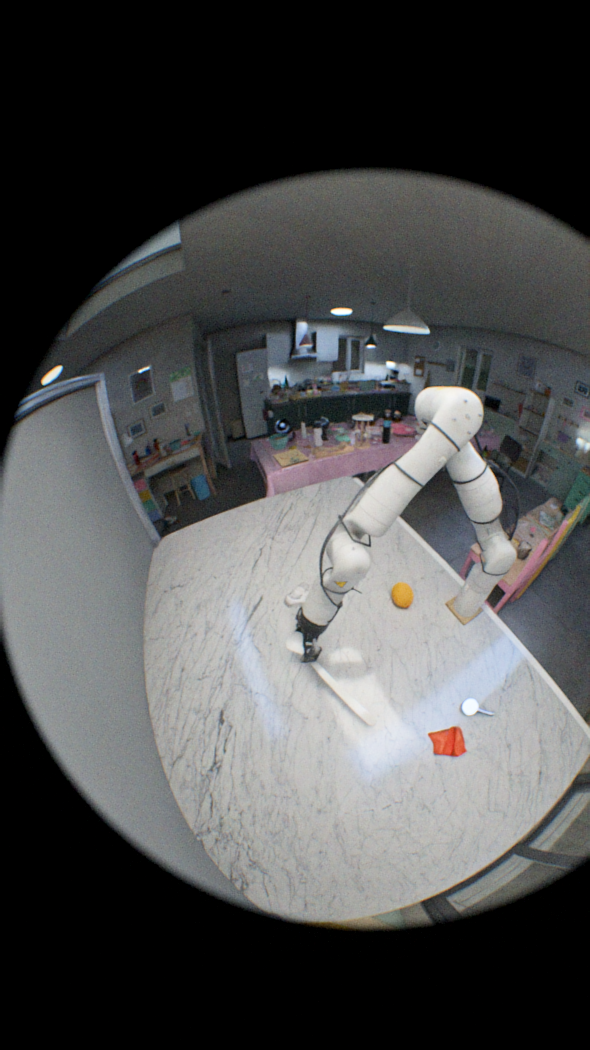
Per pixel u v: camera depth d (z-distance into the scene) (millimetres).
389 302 2288
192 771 327
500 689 593
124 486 679
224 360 3113
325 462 1622
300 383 4067
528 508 2746
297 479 1586
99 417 397
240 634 694
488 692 590
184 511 2364
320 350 3797
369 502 382
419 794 379
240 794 323
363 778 418
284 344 3339
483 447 2504
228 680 575
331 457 1624
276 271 958
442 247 577
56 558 205
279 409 2674
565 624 1506
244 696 550
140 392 1485
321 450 1589
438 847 232
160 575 821
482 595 678
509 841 186
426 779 412
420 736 507
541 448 2955
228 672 594
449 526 2328
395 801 366
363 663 666
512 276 678
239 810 281
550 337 1746
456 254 632
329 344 3782
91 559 389
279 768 413
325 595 453
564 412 2499
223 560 919
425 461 340
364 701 582
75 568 294
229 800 297
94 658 274
